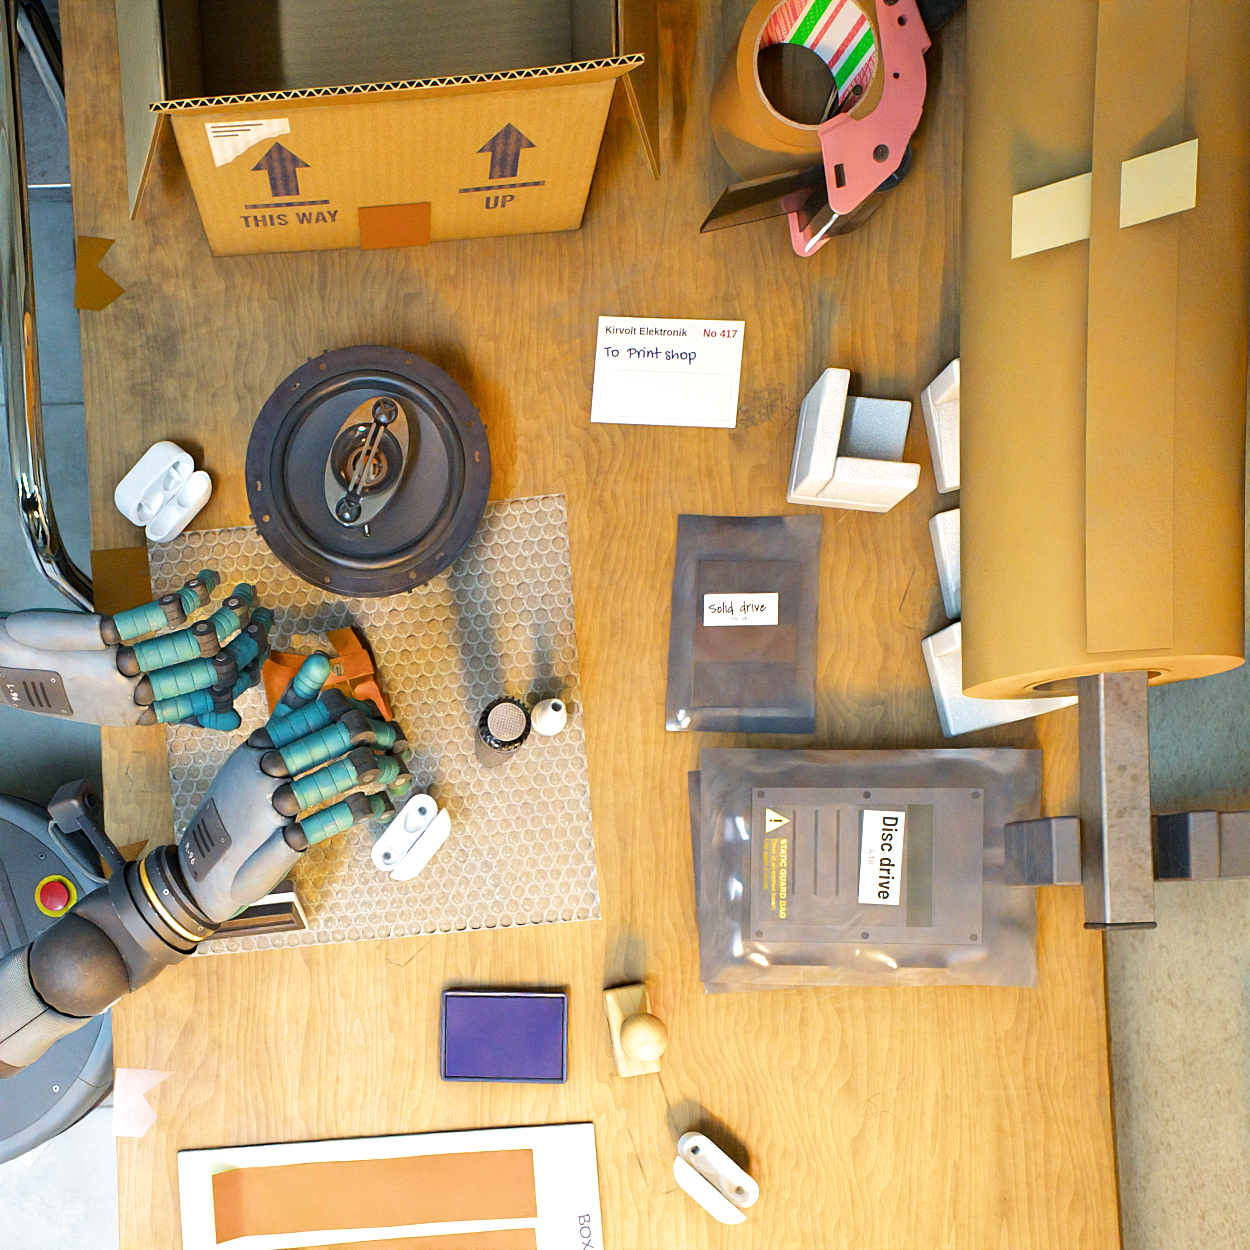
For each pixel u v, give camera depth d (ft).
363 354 2.969
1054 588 1.904
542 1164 3.126
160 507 3.112
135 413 3.160
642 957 3.135
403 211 2.986
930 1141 3.121
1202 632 1.866
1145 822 1.950
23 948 2.636
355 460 2.925
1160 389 1.850
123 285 3.159
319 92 2.246
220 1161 3.146
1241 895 2.702
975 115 2.025
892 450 3.063
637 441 3.130
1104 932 3.197
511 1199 3.126
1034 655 1.924
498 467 3.139
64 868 5.021
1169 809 2.925
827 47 3.043
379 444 2.912
